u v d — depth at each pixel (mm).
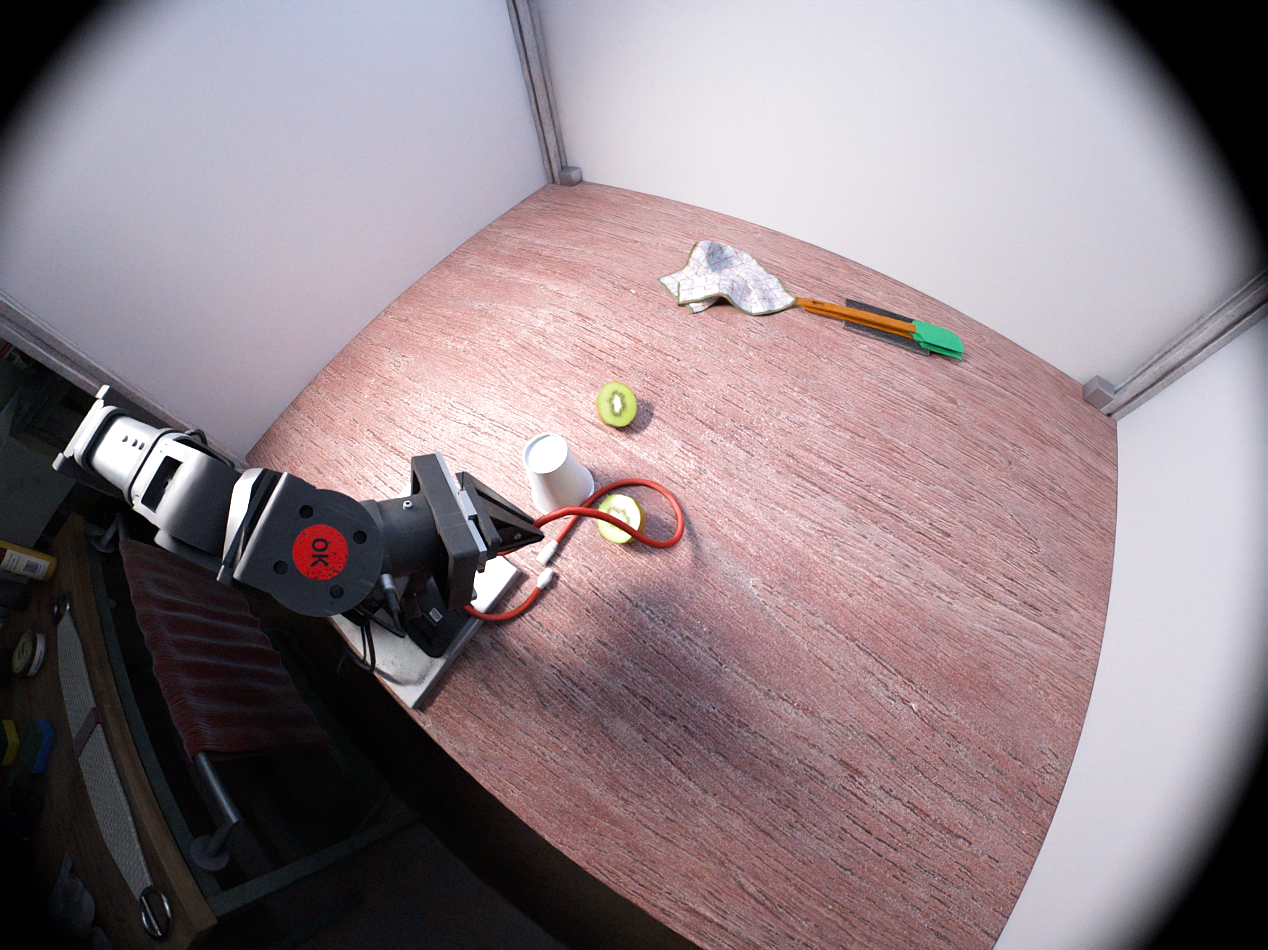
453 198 702
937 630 381
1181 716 193
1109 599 345
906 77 348
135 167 280
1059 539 391
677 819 345
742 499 477
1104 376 437
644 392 557
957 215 451
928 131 387
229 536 176
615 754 380
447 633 425
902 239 543
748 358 562
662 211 751
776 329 581
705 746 373
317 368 671
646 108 612
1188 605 232
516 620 450
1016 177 353
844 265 633
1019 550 397
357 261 623
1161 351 339
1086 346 433
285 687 798
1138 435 384
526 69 611
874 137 442
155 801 393
